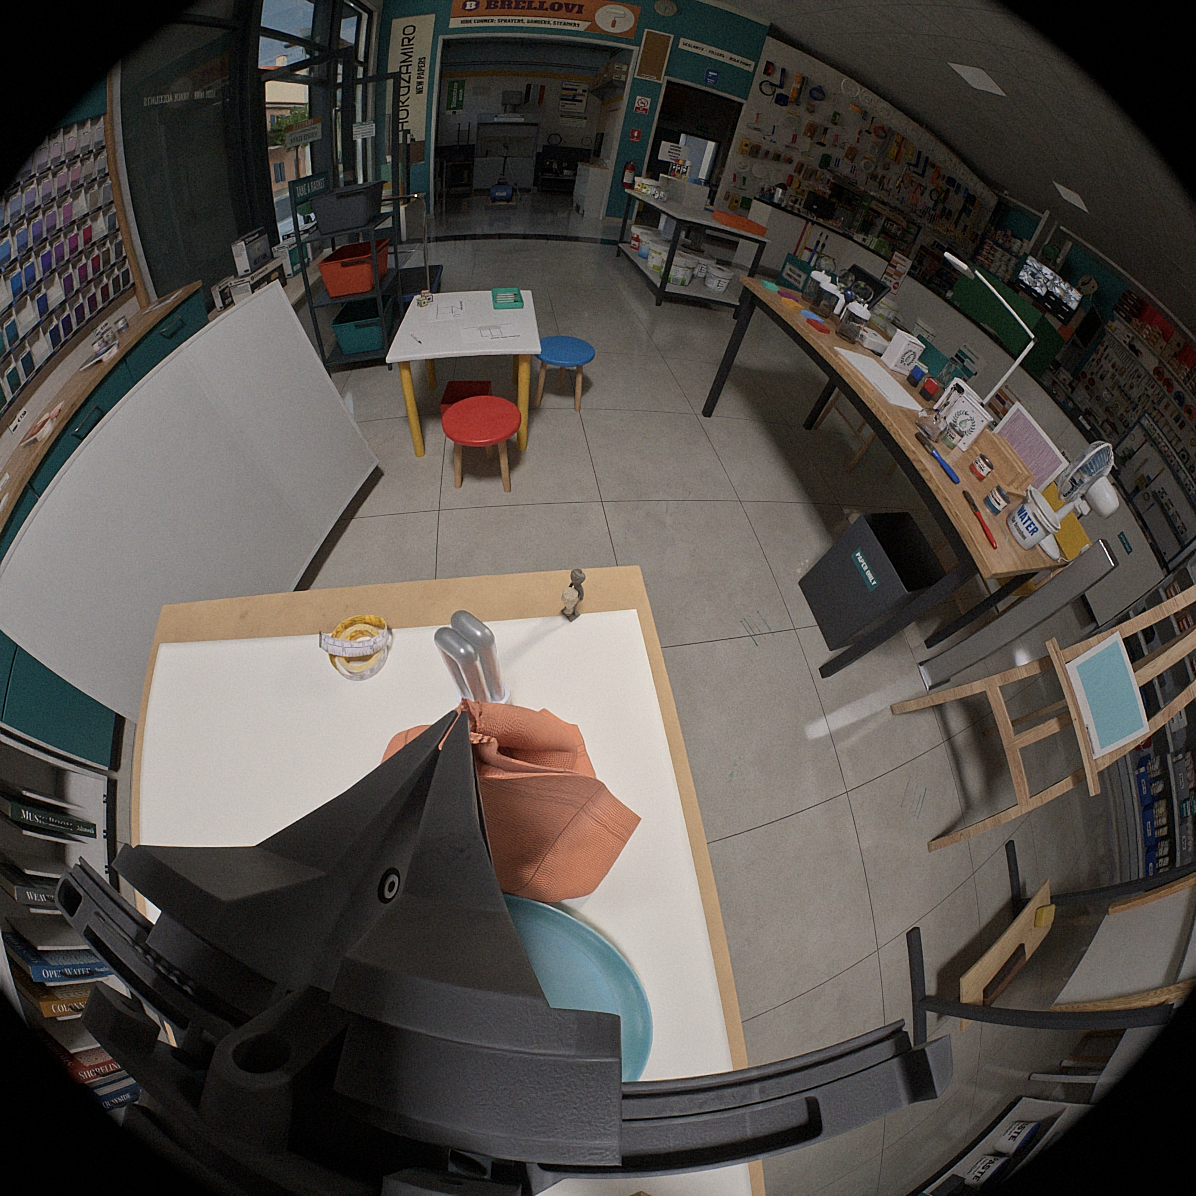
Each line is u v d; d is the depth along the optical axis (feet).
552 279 9.190
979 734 4.155
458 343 3.904
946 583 2.625
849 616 4.102
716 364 7.641
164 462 1.947
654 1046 0.645
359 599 1.179
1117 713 1.533
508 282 8.769
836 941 2.750
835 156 11.410
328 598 1.161
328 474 3.734
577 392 5.687
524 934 0.777
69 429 1.587
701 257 9.249
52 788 1.468
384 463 4.925
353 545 4.237
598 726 1.106
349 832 0.185
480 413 4.222
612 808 0.922
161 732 0.803
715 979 0.766
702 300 8.974
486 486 4.940
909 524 3.999
